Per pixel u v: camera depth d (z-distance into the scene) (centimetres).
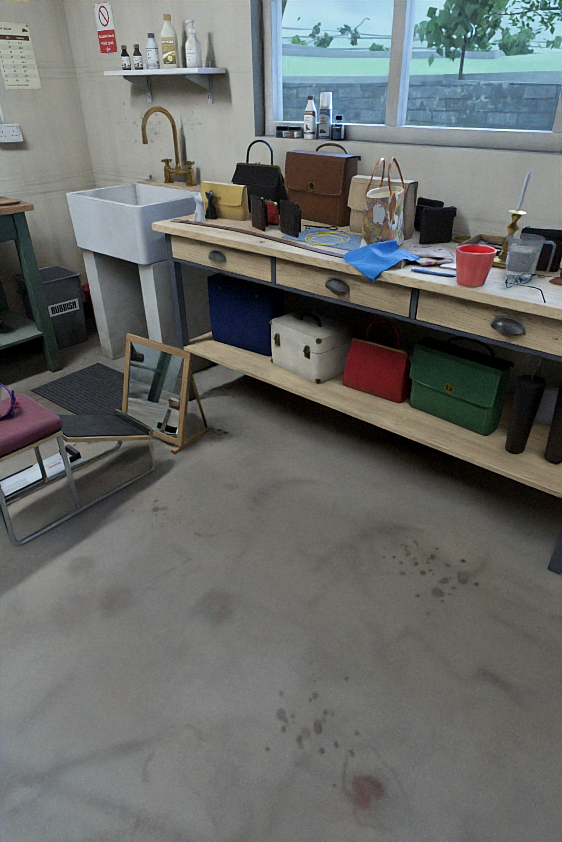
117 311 310.7
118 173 330.2
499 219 199.7
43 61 303.7
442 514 203.1
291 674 148.7
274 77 244.8
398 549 188.1
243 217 234.7
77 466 227.8
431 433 194.7
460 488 216.0
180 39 260.0
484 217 202.9
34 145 314.6
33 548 190.2
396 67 207.9
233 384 292.7
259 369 239.7
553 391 192.4
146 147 305.2
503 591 172.2
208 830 117.8
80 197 267.5
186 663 151.8
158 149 299.7
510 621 162.6
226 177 276.2
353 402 214.2
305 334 221.2
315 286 194.4
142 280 268.9
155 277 263.2
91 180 347.0
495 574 178.1
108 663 152.0
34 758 130.7
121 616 165.5
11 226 264.4
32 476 224.1
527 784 124.9
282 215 209.5
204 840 116.2
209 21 245.5
